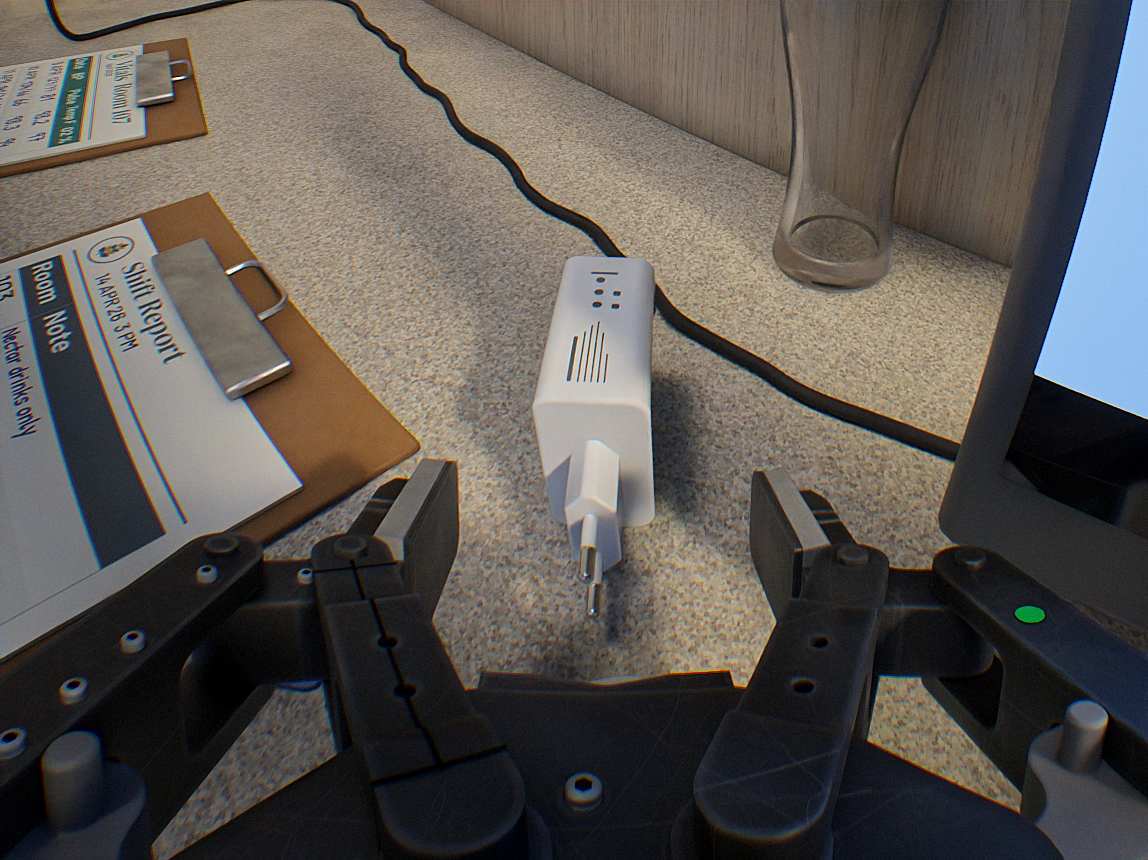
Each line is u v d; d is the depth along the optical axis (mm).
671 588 159
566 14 535
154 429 157
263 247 272
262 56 492
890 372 259
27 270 200
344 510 160
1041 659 65
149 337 193
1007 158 333
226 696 54
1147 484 90
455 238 312
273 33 546
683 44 458
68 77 377
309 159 357
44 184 265
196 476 148
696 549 173
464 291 275
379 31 571
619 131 453
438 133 415
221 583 58
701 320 281
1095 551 97
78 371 166
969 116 342
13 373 153
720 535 179
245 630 59
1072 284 95
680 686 62
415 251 296
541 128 443
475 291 277
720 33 436
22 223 231
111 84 382
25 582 97
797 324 285
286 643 61
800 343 273
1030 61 319
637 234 340
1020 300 102
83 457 137
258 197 309
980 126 340
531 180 377
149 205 277
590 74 527
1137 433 90
